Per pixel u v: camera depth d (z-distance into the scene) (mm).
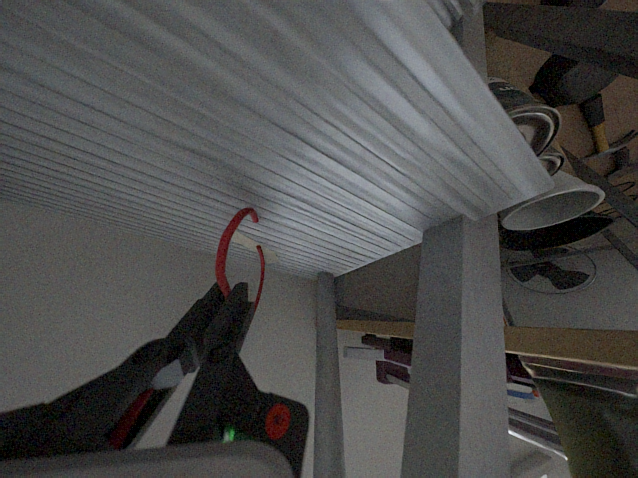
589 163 654
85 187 114
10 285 240
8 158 96
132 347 271
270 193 97
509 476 73
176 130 68
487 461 67
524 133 250
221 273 80
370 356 304
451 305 80
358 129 60
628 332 80
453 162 66
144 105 62
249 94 55
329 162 73
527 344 107
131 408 57
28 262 256
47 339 236
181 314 318
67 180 110
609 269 856
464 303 77
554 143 376
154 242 345
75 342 247
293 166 77
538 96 505
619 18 133
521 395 472
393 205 92
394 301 621
